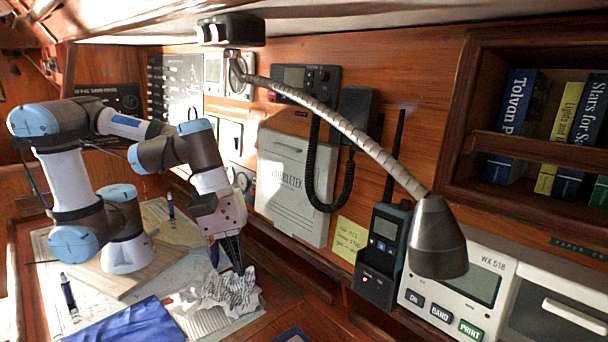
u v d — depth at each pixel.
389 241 0.423
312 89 0.537
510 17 0.342
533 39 0.308
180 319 0.654
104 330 0.621
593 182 0.438
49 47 1.153
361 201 0.503
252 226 1.043
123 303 0.702
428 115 0.408
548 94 0.458
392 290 0.418
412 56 0.415
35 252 0.881
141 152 0.565
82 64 1.051
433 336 0.424
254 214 0.736
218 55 0.762
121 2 0.425
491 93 0.417
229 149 0.782
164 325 0.636
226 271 0.816
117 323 0.639
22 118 0.533
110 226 0.676
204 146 0.563
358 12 0.328
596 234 0.289
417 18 0.362
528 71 0.382
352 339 0.621
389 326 0.654
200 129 0.558
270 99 0.608
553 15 0.324
